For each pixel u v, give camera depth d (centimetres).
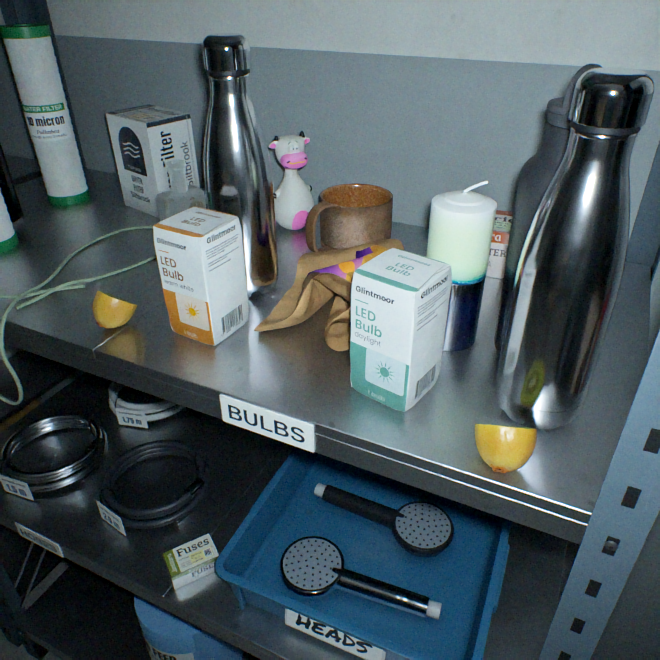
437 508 87.6
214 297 54.4
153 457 100.8
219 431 107.4
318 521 89.4
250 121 55.3
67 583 129.4
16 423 109.5
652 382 32.5
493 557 78.8
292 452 93.1
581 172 36.0
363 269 45.0
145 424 107.1
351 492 94.3
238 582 73.6
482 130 74.0
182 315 56.7
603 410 48.6
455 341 55.3
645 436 34.4
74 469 95.0
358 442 46.2
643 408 33.6
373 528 88.3
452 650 72.6
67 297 65.4
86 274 70.2
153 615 102.2
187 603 78.6
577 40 64.7
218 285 54.4
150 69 91.7
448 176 79.0
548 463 43.5
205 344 57.2
